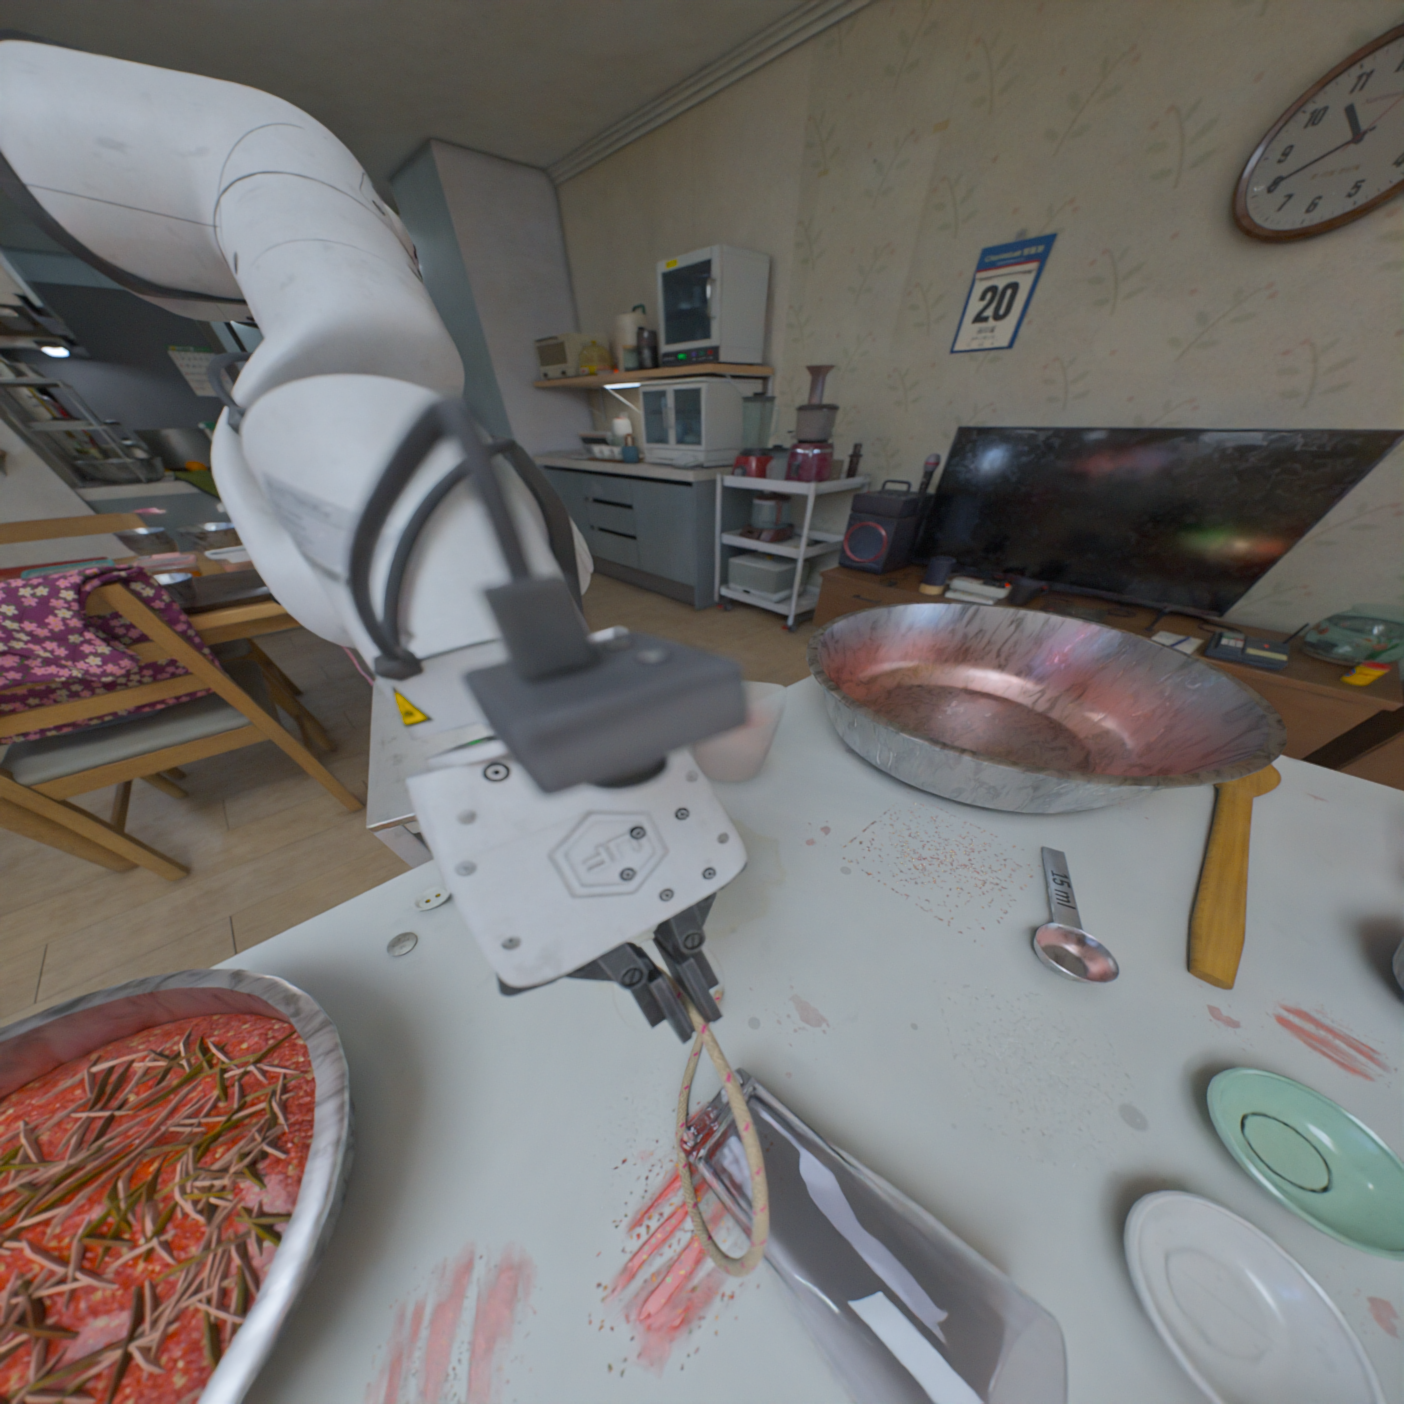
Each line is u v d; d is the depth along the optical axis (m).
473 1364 0.189
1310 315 1.070
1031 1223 0.221
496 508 0.055
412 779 0.141
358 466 0.122
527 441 2.844
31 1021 0.232
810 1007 0.302
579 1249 0.215
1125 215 1.170
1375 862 0.391
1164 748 0.453
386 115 1.790
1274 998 0.303
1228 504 1.206
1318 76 0.924
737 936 0.343
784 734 0.556
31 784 0.884
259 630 1.046
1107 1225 0.220
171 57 1.488
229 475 0.189
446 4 1.310
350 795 1.283
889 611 0.602
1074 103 1.133
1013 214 1.298
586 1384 0.185
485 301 2.346
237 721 1.030
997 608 0.596
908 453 1.820
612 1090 0.266
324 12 1.331
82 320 2.449
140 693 0.885
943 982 0.314
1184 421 1.288
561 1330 0.196
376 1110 0.259
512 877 0.144
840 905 0.363
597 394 2.857
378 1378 0.187
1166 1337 0.179
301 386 0.120
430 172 2.047
